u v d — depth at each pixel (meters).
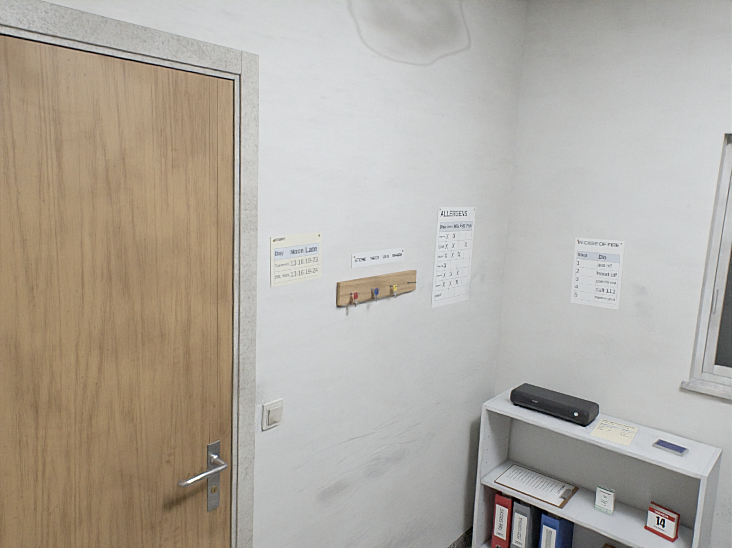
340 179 1.869
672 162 2.352
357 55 1.851
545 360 2.778
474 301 2.680
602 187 2.532
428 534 2.645
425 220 2.277
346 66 1.819
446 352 2.547
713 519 2.392
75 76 1.214
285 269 1.734
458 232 2.477
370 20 1.875
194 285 1.502
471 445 2.859
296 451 1.889
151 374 1.444
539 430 2.802
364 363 2.103
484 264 2.705
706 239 2.303
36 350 1.230
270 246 1.678
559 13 2.579
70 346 1.282
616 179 2.492
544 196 2.701
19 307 1.193
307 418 1.907
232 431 1.667
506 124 2.678
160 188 1.392
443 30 2.192
